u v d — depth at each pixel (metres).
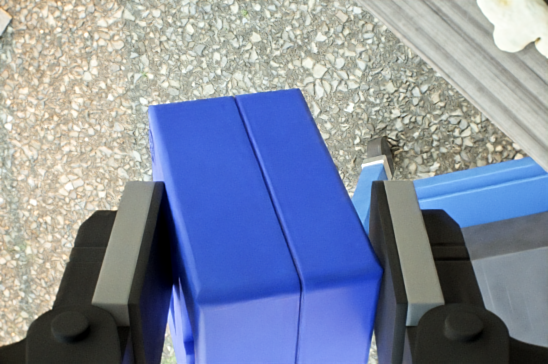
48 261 1.741
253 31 1.439
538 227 1.180
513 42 0.433
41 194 1.676
